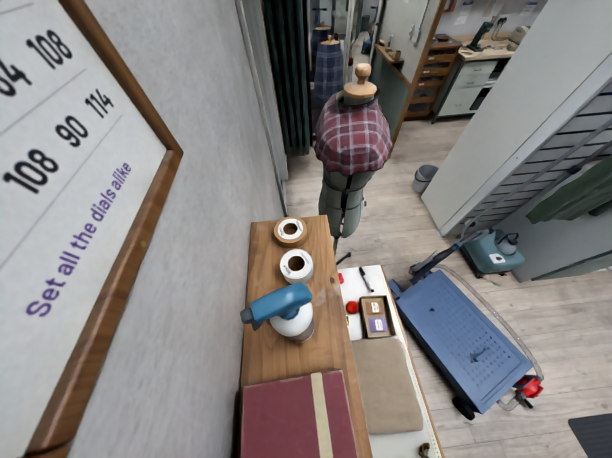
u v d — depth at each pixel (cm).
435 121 326.4
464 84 276.7
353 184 76.2
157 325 19.5
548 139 114.7
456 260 193.8
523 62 120.8
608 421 129.5
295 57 177.4
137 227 16.9
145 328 18.0
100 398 13.8
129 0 20.3
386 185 251.6
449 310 153.1
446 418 133.2
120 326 15.7
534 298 172.5
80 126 13.8
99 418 13.6
